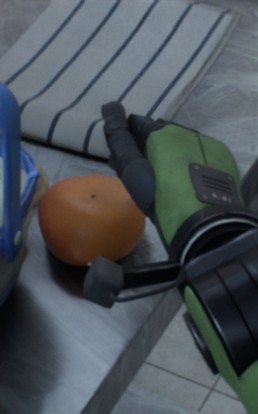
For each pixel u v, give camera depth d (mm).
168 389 1887
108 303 605
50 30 1072
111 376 783
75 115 962
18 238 728
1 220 823
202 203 683
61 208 829
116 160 746
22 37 1068
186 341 1962
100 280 600
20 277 845
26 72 1022
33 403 760
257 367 574
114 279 602
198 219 655
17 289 836
